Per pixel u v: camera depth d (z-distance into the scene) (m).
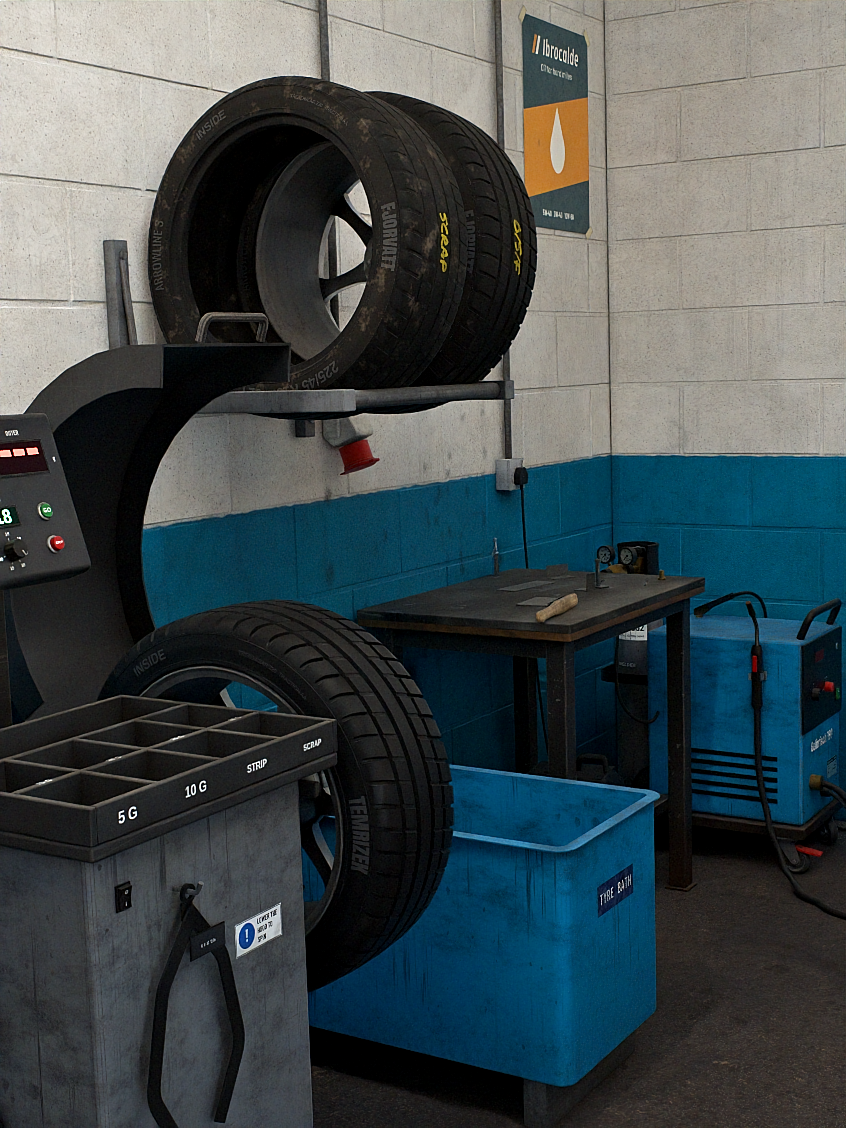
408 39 3.944
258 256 3.299
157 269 3.091
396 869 2.430
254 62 3.422
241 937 2.268
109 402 2.815
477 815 3.395
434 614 3.693
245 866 2.269
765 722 4.306
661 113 4.815
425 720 2.537
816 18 4.530
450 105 4.123
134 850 2.065
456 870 2.951
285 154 3.145
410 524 4.044
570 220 4.734
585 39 4.766
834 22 4.504
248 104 2.947
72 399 2.603
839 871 4.341
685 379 4.886
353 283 3.385
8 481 2.418
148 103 3.141
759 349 4.747
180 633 2.564
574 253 4.772
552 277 4.656
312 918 2.497
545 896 2.854
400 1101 3.073
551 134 4.606
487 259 3.018
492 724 4.461
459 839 2.938
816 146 4.576
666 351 4.907
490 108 4.302
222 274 3.279
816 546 4.731
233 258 3.254
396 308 2.807
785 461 4.748
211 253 3.269
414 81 3.971
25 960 2.076
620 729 4.671
